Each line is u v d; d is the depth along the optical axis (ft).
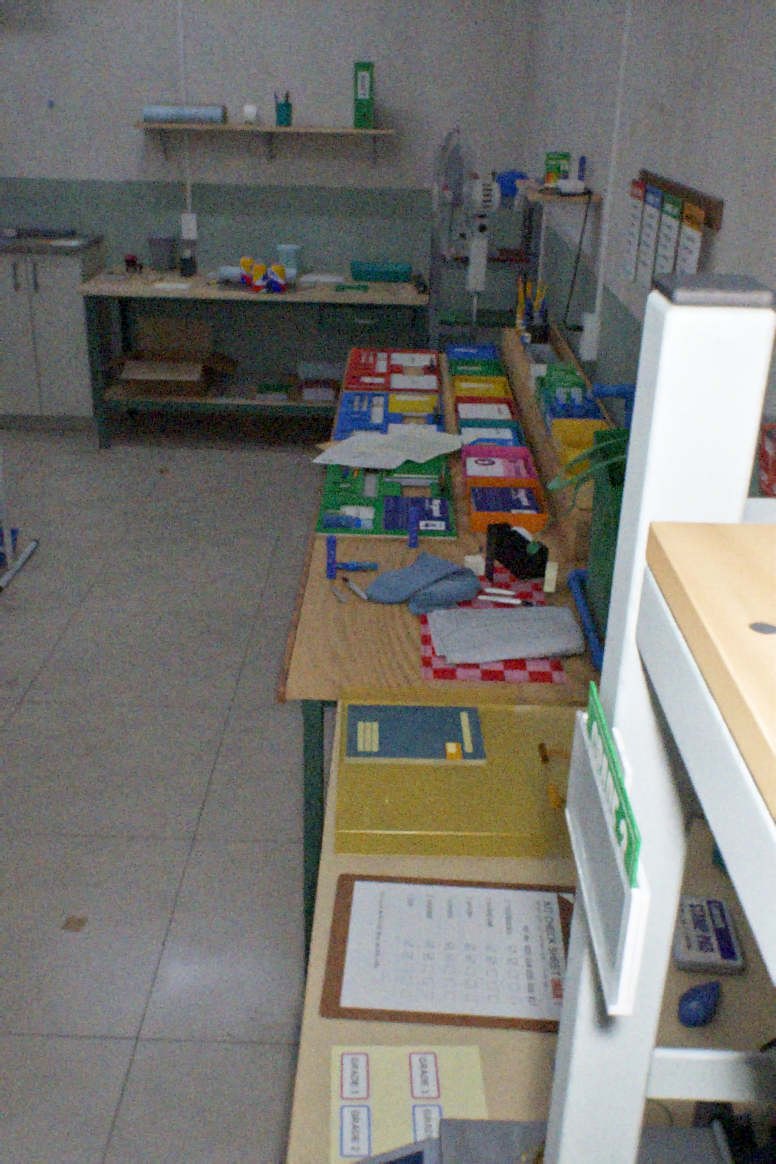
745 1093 1.431
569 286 12.089
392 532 7.755
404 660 6.181
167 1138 6.266
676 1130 3.057
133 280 17.189
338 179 17.853
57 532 14.340
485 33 16.953
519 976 4.017
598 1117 1.391
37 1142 6.225
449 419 10.546
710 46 6.762
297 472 16.721
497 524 7.085
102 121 17.583
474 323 13.975
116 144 17.717
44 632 11.803
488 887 4.453
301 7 16.867
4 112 17.564
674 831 1.213
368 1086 3.574
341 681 5.951
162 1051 6.816
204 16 16.947
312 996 3.919
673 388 1.014
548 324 11.547
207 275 17.764
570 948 1.387
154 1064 6.726
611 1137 1.405
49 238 17.603
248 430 18.613
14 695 10.611
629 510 1.119
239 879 8.275
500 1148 2.991
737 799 0.769
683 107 7.368
